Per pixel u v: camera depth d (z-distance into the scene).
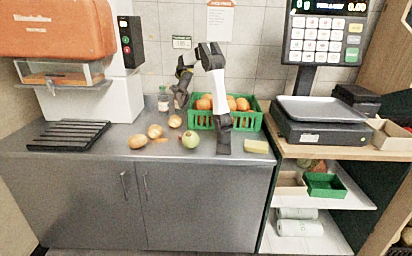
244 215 1.095
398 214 1.009
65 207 1.071
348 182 1.265
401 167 0.973
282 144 0.905
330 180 1.256
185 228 1.147
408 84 0.981
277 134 0.978
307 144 0.907
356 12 0.956
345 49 0.985
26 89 1.116
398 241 1.308
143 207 1.069
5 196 1.019
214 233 1.166
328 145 0.909
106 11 0.858
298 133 0.869
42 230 1.159
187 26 1.192
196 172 0.958
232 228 1.145
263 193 1.019
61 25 0.769
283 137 0.959
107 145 0.953
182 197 1.034
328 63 0.997
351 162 1.307
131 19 0.937
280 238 1.324
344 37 0.975
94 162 0.932
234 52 1.258
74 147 0.892
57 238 1.192
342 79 1.334
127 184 0.994
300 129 0.862
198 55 0.953
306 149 0.877
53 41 0.795
